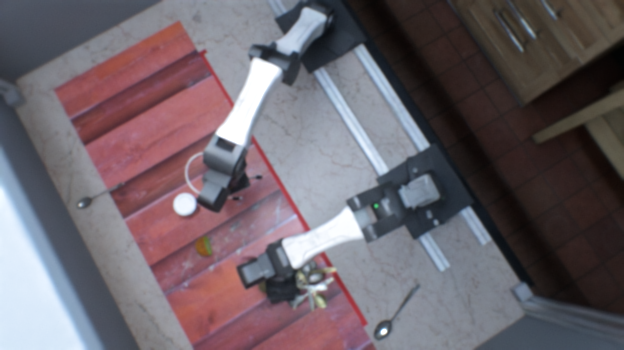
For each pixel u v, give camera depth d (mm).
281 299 1070
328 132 1287
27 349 189
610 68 2129
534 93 1850
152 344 1193
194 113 1292
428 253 1213
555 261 1986
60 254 1083
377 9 2170
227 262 1227
